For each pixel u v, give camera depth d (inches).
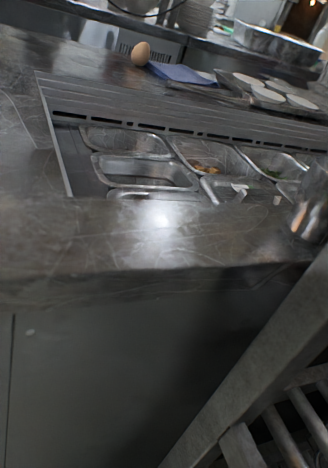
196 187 22.46
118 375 15.31
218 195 22.82
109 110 25.54
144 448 23.77
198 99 29.10
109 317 12.21
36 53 25.82
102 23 55.55
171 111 27.63
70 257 10.46
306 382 17.81
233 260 12.76
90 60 28.74
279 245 14.54
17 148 14.48
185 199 18.81
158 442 24.01
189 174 23.68
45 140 15.73
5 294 9.51
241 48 69.51
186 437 18.15
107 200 13.42
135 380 16.25
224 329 16.03
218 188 23.64
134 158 23.32
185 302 13.34
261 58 69.15
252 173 27.70
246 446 14.34
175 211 14.24
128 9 62.47
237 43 74.94
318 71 79.09
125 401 17.44
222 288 13.32
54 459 19.24
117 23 56.15
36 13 51.68
